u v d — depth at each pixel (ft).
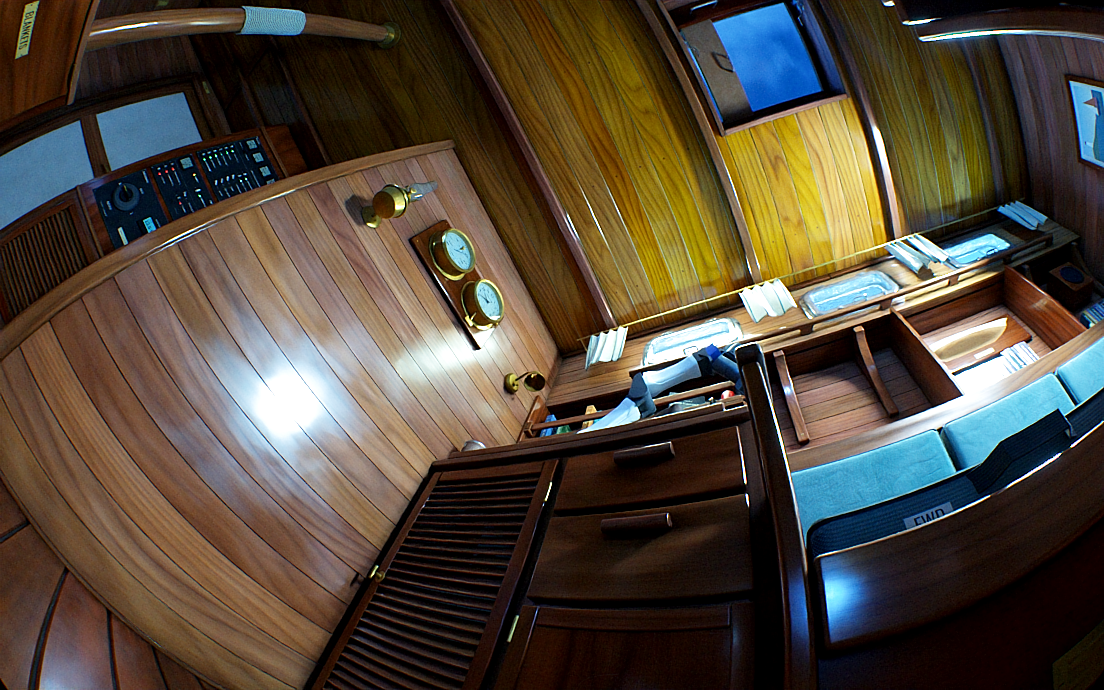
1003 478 0.487
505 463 3.259
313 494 2.451
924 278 3.747
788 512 0.795
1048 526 0.257
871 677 0.374
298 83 5.737
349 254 3.448
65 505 0.802
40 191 2.318
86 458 1.044
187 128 5.552
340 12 4.850
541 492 2.655
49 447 0.814
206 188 4.488
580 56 4.603
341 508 2.618
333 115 5.942
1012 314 2.714
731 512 1.807
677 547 1.791
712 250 5.479
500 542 2.391
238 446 2.054
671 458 2.370
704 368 3.860
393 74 5.329
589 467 2.664
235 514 1.873
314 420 2.679
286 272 2.774
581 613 1.683
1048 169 2.095
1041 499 0.315
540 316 6.754
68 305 1.093
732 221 5.180
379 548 2.772
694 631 1.350
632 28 4.214
